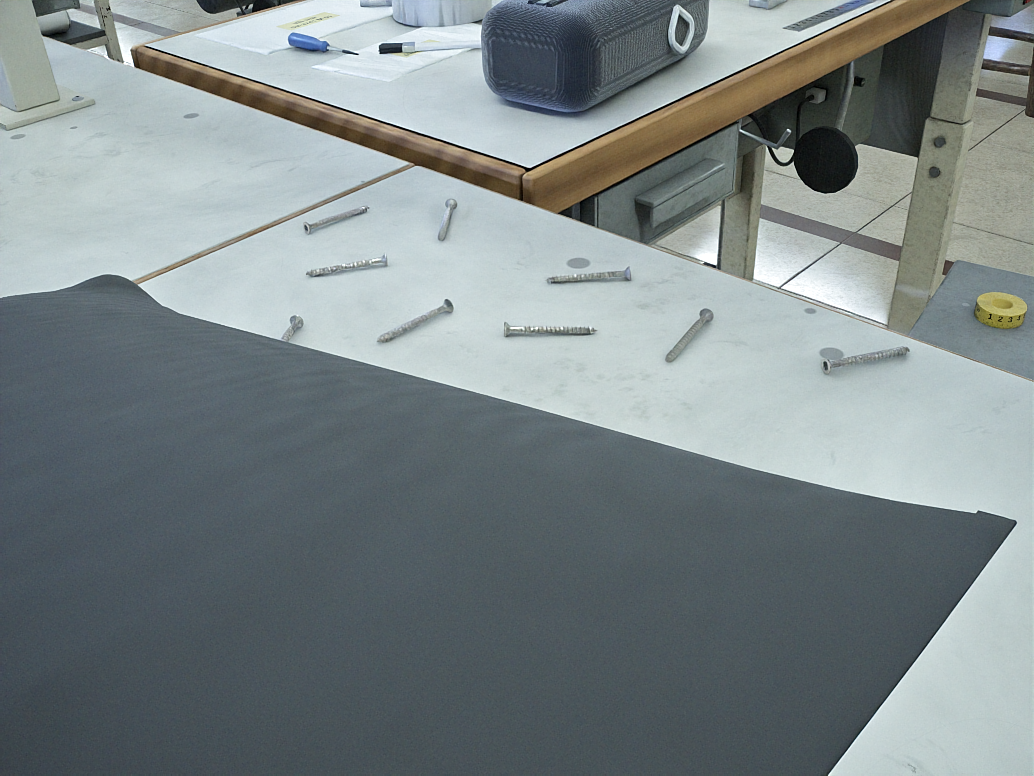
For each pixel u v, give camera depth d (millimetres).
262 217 685
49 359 281
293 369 268
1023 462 446
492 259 622
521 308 573
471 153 763
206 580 182
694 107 843
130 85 931
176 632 172
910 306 1739
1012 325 1090
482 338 548
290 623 176
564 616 185
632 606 190
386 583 185
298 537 192
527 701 171
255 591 181
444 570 189
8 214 707
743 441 466
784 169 2578
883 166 2571
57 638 171
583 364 524
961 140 1556
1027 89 2993
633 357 527
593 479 220
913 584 209
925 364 511
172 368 266
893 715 342
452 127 809
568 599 189
